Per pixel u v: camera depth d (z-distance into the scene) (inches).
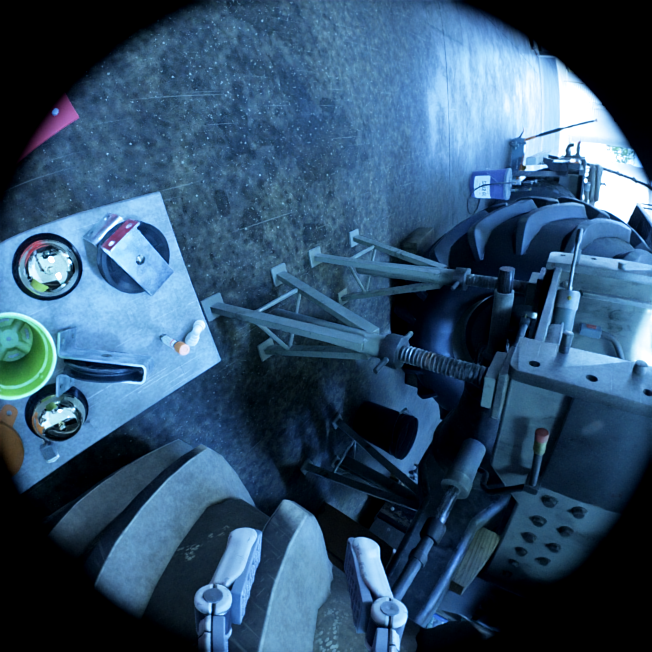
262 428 55.81
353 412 81.53
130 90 28.48
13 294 12.34
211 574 13.39
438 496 41.71
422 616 29.41
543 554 31.94
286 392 58.88
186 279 19.33
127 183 31.07
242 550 4.28
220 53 34.71
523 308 71.97
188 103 33.72
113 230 14.32
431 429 147.10
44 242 12.22
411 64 68.65
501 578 39.55
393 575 33.78
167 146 33.31
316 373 65.08
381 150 66.33
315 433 69.61
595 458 22.33
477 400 39.09
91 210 14.38
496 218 62.42
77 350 14.59
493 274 62.87
